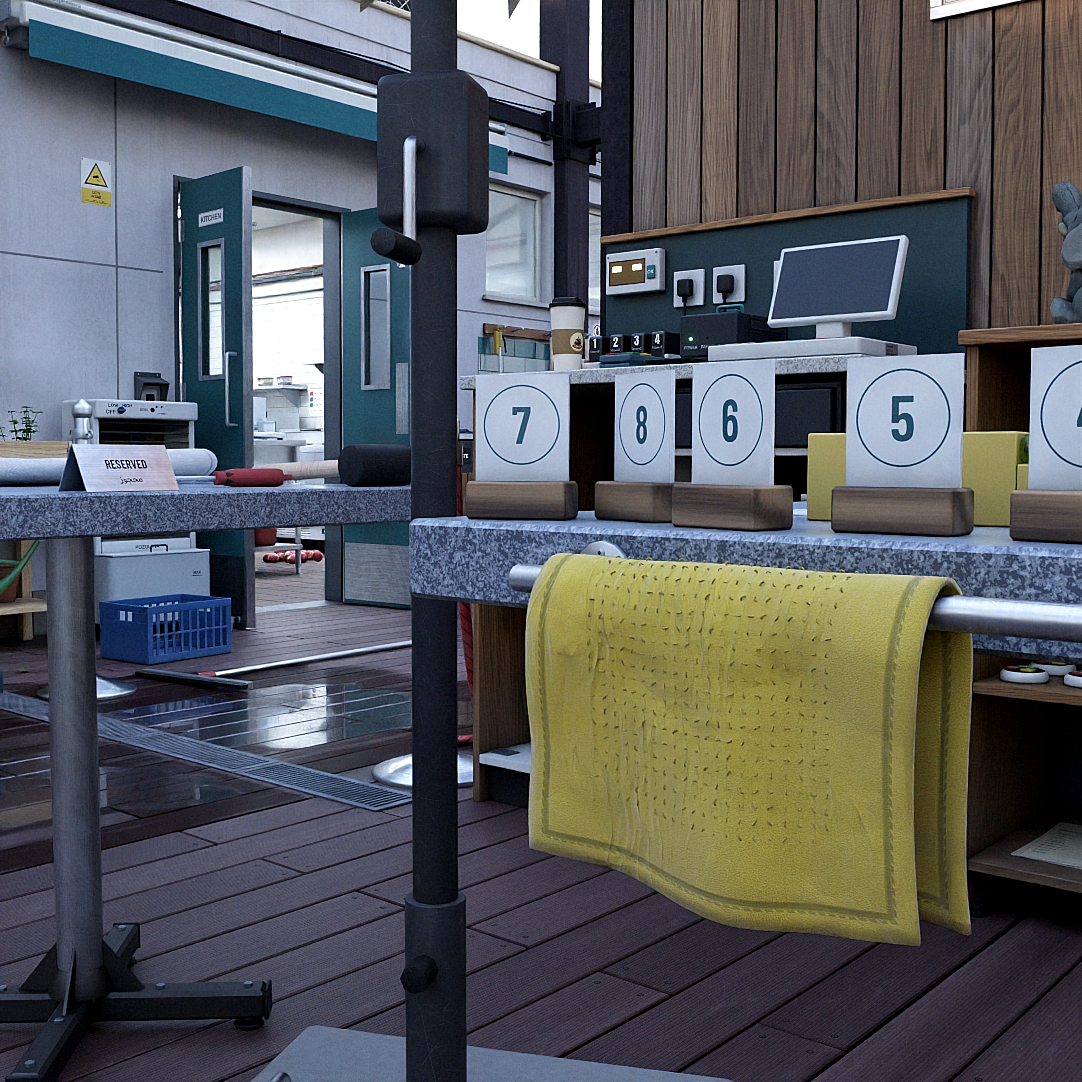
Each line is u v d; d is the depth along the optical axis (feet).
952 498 1.876
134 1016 5.516
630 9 10.191
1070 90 7.997
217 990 5.557
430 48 3.828
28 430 16.769
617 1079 4.706
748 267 9.493
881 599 1.584
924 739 1.656
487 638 9.363
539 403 2.410
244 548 18.757
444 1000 3.990
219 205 18.829
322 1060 4.846
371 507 5.211
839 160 9.063
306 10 21.187
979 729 7.018
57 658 5.372
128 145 18.844
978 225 8.431
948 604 1.553
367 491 5.190
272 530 27.839
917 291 8.643
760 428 2.047
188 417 18.414
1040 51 8.106
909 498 1.912
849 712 1.597
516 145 25.351
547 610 1.907
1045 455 1.797
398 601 21.535
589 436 10.175
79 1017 5.299
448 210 3.781
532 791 1.948
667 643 1.777
